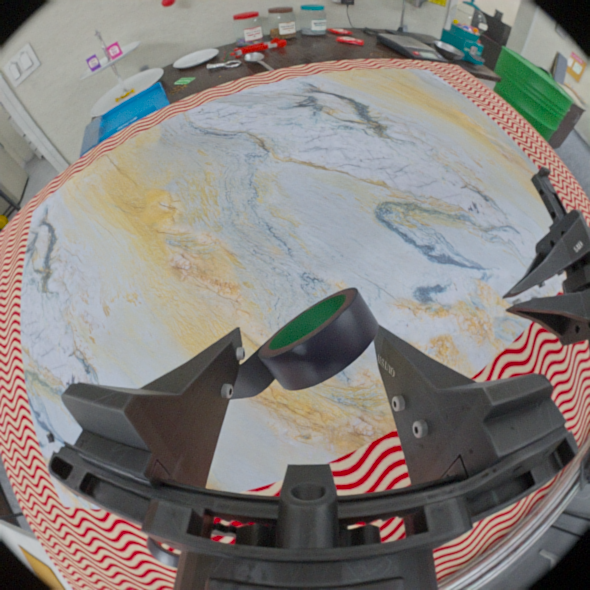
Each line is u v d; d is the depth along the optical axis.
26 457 0.178
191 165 0.297
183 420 0.072
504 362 0.201
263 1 0.457
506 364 0.200
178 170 0.296
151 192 0.288
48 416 0.200
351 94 0.338
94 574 0.115
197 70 0.510
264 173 0.282
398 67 0.392
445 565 0.127
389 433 0.193
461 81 0.388
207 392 0.089
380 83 0.354
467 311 0.219
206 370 0.088
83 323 0.237
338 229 0.253
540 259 0.129
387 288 0.231
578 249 0.083
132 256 0.259
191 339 0.226
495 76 0.535
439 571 0.125
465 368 0.202
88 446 0.051
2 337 0.241
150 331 0.230
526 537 0.106
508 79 0.756
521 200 0.261
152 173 0.300
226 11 0.458
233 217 0.264
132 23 0.352
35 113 0.397
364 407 0.200
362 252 0.244
